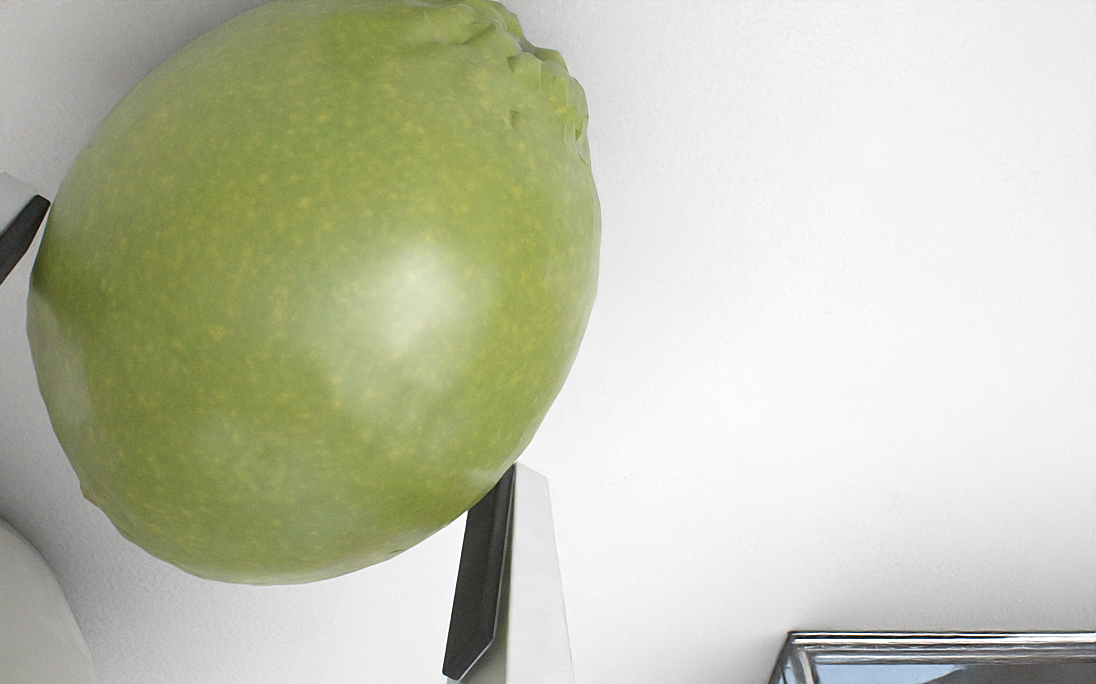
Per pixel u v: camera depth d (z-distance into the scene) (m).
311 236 0.137
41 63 0.180
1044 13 0.191
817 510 0.248
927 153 0.203
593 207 0.154
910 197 0.208
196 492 0.145
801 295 0.217
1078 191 0.210
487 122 0.144
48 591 0.218
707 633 0.266
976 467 0.246
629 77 0.191
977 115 0.200
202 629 0.251
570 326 0.153
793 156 0.201
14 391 0.214
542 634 0.151
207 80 0.145
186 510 0.148
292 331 0.137
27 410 0.216
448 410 0.144
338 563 0.156
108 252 0.144
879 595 0.265
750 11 0.186
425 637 0.259
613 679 0.272
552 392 0.157
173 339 0.140
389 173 0.138
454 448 0.147
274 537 0.149
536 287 0.146
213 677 0.260
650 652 0.268
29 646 0.196
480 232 0.141
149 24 0.179
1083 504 0.255
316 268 0.137
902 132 0.201
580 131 0.155
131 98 0.153
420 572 0.248
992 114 0.200
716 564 0.254
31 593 0.210
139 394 0.143
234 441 0.141
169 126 0.144
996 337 0.227
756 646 0.270
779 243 0.211
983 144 0.203
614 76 0.191
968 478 0.247
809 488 0.244
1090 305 0.225
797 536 0.252
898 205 0.209
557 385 0.157
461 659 0.152
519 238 0.144
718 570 0.255
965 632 0.275
